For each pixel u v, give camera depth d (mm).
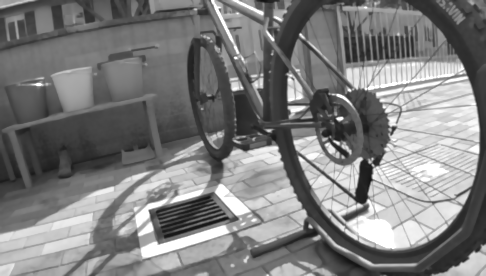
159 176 1590
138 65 1872
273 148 1811
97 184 1587
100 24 2004
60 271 808
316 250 799
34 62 1886
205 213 1117
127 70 1807
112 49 2106
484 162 329
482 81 310
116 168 1842
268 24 861
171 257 856
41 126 2001
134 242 958
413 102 2645
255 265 776
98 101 2146
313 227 809
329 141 599
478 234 371
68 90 1687
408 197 989
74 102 1723
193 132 2502
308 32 2739
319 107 627
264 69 942
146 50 2210
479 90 315
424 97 2849
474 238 378
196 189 1353
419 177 1106
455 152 1277
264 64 934
